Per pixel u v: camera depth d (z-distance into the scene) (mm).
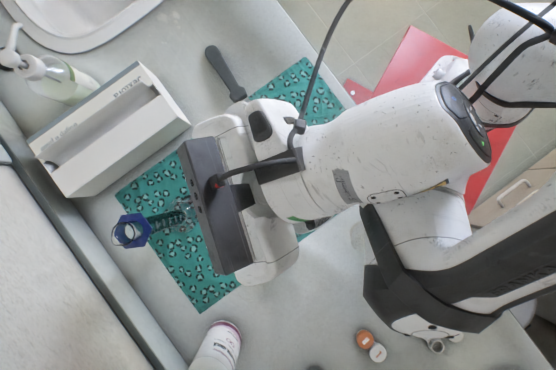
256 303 550
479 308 208
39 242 452
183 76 565
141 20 569
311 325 548
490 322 217
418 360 545
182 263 552
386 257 242
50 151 473
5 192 456
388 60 1335
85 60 567
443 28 1339
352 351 546
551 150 1318
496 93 405
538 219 161
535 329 1093
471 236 199
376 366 545
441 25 1339
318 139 255
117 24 564
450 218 250
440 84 214
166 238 554
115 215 556
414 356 545
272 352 547
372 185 229
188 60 566
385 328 547
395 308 231
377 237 263
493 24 358
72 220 524
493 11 1341
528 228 164
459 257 200
